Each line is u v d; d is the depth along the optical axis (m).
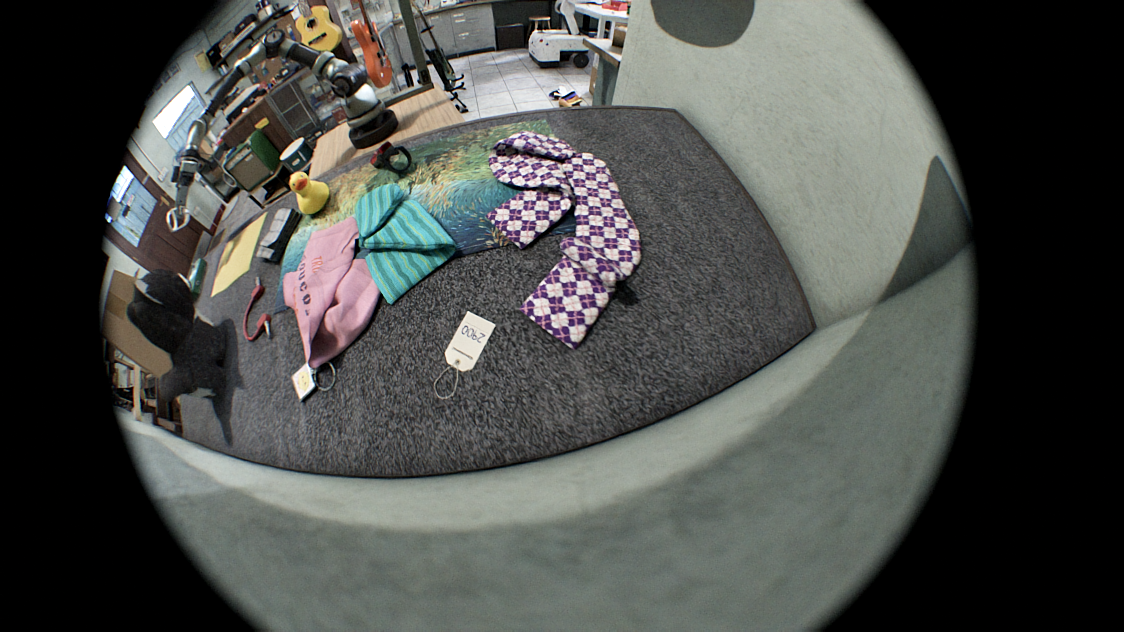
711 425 0.159
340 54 0.633
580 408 0.236
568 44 1.808
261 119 0.887
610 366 0.250
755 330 0.261
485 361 0.253
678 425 0.197
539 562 0.065
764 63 0.192
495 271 0.289
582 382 0.245
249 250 0.317
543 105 1.741
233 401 0.208
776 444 0.082
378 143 0.600
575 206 0.315
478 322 0.267
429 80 0.574
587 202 0.315
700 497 0.077
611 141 0.381
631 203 0.328
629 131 0.396
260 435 0.197
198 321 0.182
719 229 0.317
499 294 0.279
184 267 0.965
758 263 0.297
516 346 0.259
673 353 0.254
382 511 0.120
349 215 0.327
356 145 0.581
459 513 0.121
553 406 0.237
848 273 0.192
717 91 0.323
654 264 0.293
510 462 0.216
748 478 0.071
